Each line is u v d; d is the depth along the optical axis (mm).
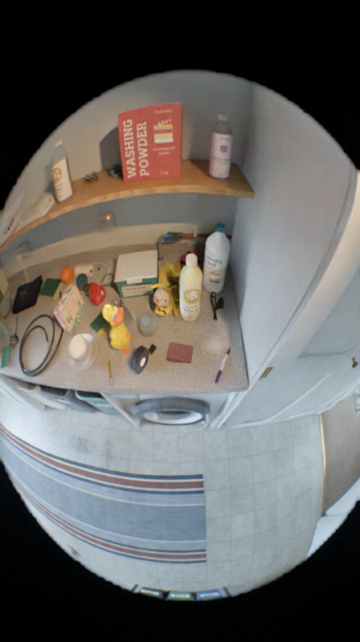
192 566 919
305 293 340
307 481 1210
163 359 722
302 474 1247
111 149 547
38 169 453
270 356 519
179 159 462
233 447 1390
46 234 778
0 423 1182
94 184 534
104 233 862
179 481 1267
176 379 690
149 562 915
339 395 1068
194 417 1160
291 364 544
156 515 1134
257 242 578
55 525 869
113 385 669
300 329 398
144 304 833
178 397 953
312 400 994
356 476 1078
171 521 1118
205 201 779
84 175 606
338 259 241
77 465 1241
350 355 541
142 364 679
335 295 308
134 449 1361
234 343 760
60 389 1290
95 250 917
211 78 301
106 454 1322
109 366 689
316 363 558
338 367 617
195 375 698
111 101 345
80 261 950
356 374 780
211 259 734
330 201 212
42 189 565
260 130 398
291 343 445
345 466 1192
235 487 1247
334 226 219
